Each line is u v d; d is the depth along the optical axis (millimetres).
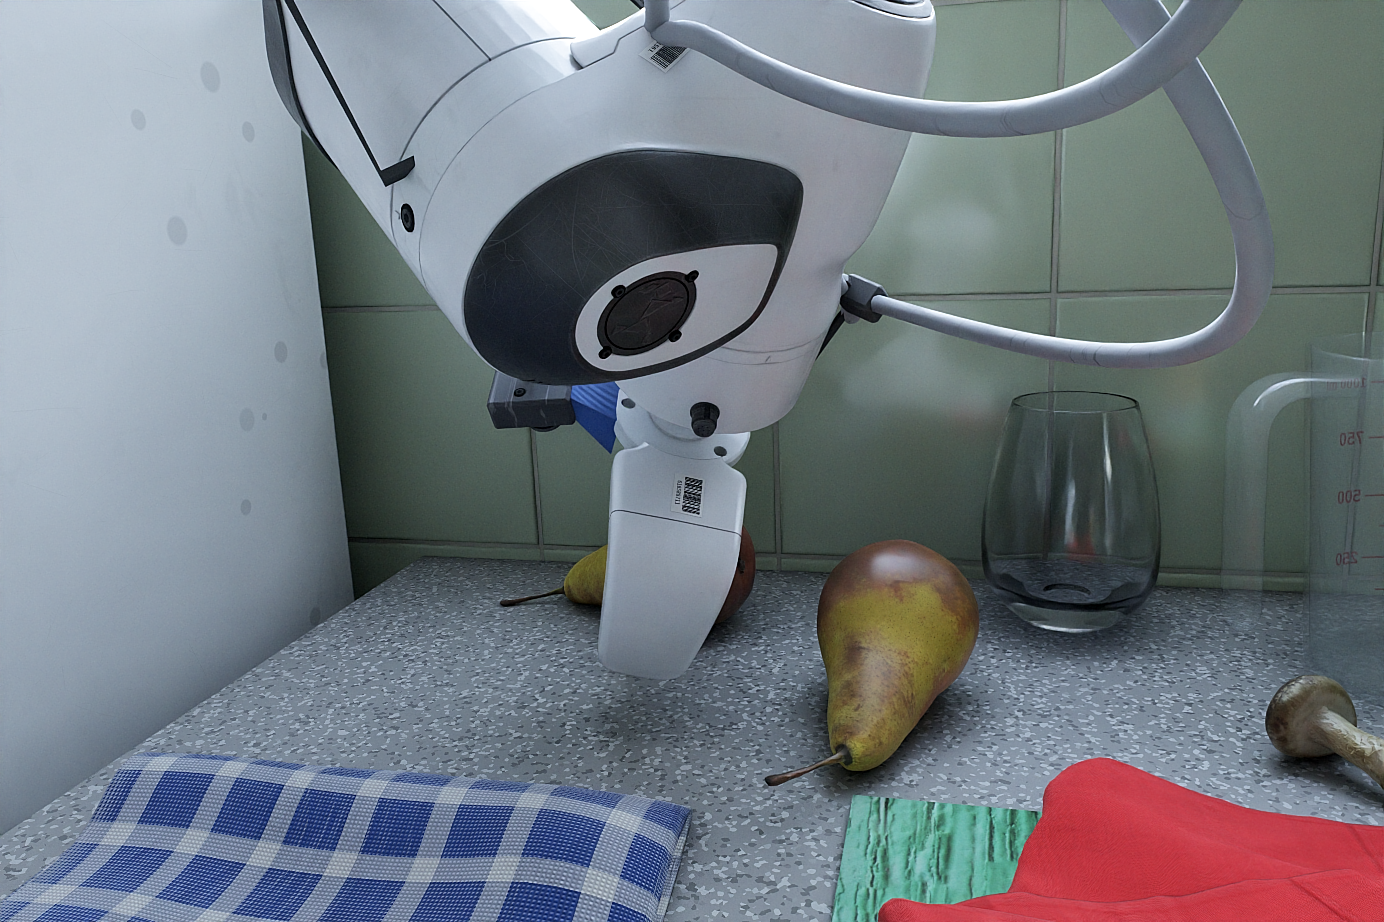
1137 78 168
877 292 408
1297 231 540
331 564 650
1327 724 391
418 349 670
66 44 452
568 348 305
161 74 506
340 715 476
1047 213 566
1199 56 533
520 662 525
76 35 457
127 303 487
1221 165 192
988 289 581
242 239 565
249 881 346
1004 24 551
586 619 578
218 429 549
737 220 305
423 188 299
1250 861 321
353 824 360
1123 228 558
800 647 529
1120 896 316
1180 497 581
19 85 430
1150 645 515
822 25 302
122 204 484
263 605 586
